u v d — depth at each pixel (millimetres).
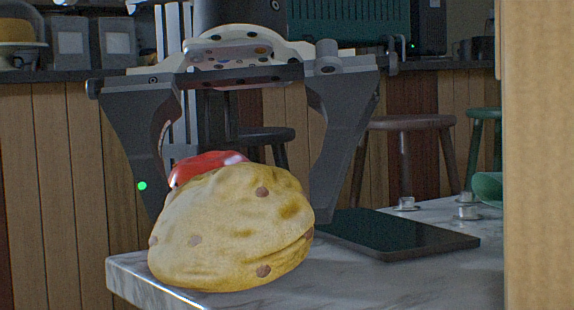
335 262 456
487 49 3151
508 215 254
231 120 796
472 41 3188
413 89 2702
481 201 657
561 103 235
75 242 1982
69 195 1965
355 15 2578
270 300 381
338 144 374
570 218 237
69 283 1979
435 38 3080
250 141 1743
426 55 3070
